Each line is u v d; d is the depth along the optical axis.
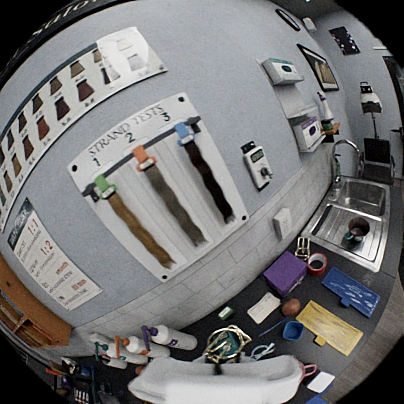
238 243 0.473
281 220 0.487
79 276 0.286
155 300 0.402
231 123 0.374
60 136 0.203
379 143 0.647
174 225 0.361
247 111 0.384
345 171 0.950
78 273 0.283
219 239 0.425
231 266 0.489
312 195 0.630
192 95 0.313
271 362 0.080
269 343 0.287
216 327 0.448
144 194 0.316
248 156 0.391
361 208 0.540
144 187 0.312
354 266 0.296
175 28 0.210
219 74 0.319
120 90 0.237
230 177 0.392
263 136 0.427
